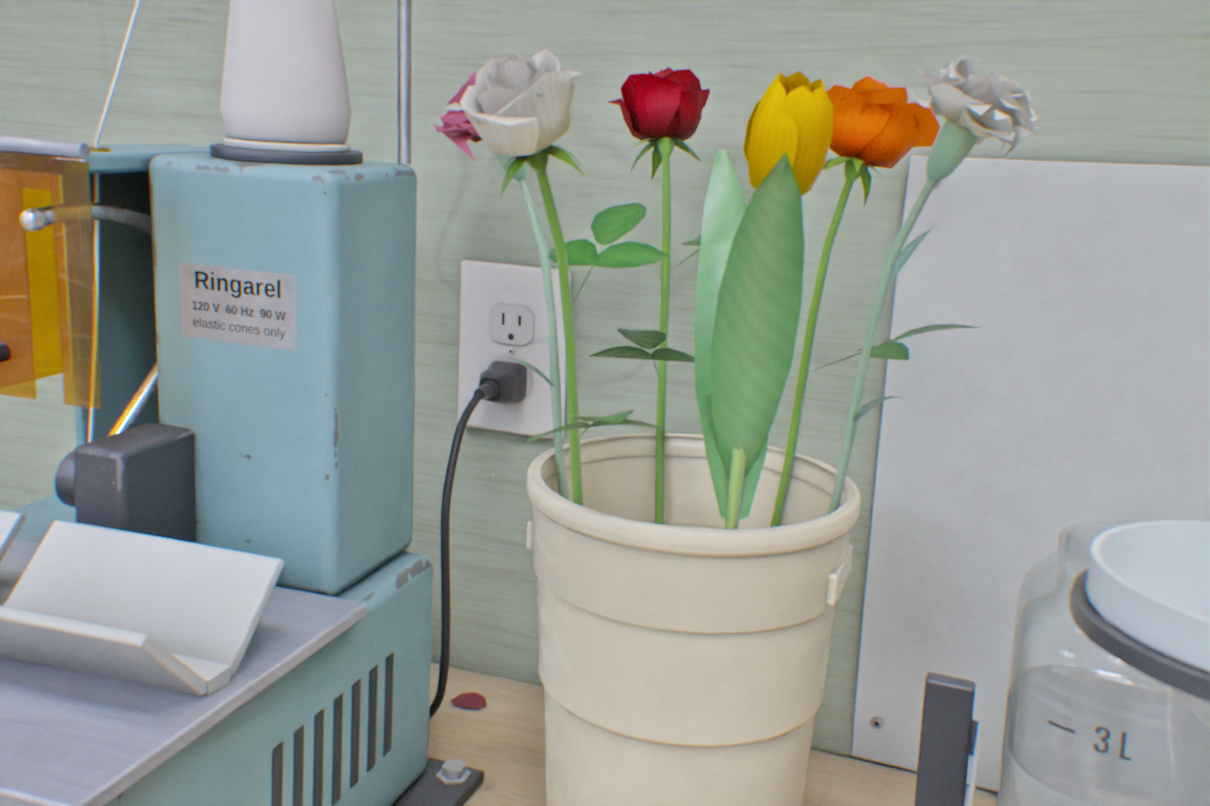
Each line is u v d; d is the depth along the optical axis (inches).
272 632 24.65
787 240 19.27
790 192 18.37
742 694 23.18
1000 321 30.00
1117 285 29.00
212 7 36.09
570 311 22.13
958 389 30.64
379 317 27.14
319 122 25.94
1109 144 28.72
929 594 31.90
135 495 25.59
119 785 19.62
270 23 25.38
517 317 34.36
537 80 19.64
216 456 27.07
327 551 26.61
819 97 18.67
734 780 23.80
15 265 40.38
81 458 25.41
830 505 24.26
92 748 20.39
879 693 32.88
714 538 22.00
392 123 34.84
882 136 25.76
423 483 36.80
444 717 34.51
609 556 22.71
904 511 31.69
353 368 26.37
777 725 23.78
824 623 24.15
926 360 30.77
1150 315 28.90
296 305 25.61
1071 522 30.36
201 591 23.58
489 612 36.86
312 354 25.73
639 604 22.66
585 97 32.74
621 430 34.23
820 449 32.37
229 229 25.82
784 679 23.55
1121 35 28.25
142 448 25.66
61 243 39.60
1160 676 13.88
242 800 23.54
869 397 31.67
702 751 23.48
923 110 25.86
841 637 33.19
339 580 26.95
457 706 35.13
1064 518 30.40
